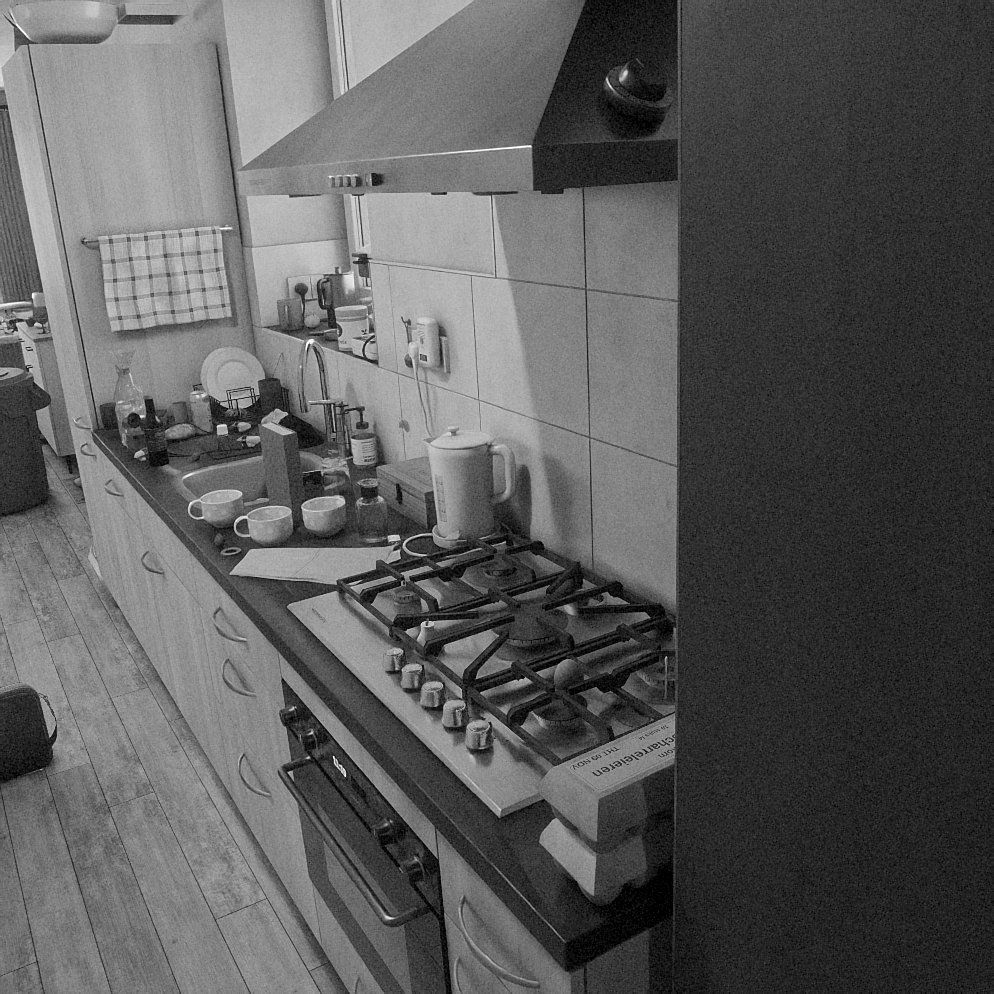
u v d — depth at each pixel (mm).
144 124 3032
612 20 1083
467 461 1948
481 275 1976
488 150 951
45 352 5737
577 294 1713
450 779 1258
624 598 1681
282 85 3125
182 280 3151
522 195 1791
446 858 1234
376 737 1361
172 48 3017
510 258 1873
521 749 1300
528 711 1325
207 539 2149
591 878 998
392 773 1323
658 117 972
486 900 1150
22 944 2260
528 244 1810
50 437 6073
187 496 2445
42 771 2942
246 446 2844
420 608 1734
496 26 1247
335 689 1494
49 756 2953
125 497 2883
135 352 3195
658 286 1526
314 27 3130
